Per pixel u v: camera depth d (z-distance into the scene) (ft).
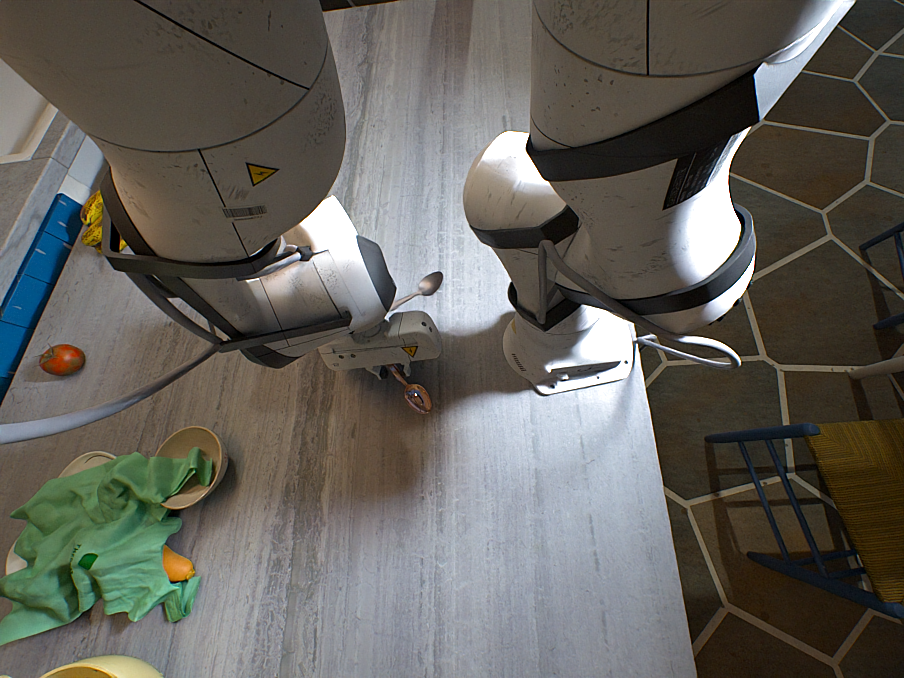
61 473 2.012
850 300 4.541
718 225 0.713
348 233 1.244
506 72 2.887
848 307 4.514
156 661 1.715
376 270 1.170
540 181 0.897
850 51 5.995
